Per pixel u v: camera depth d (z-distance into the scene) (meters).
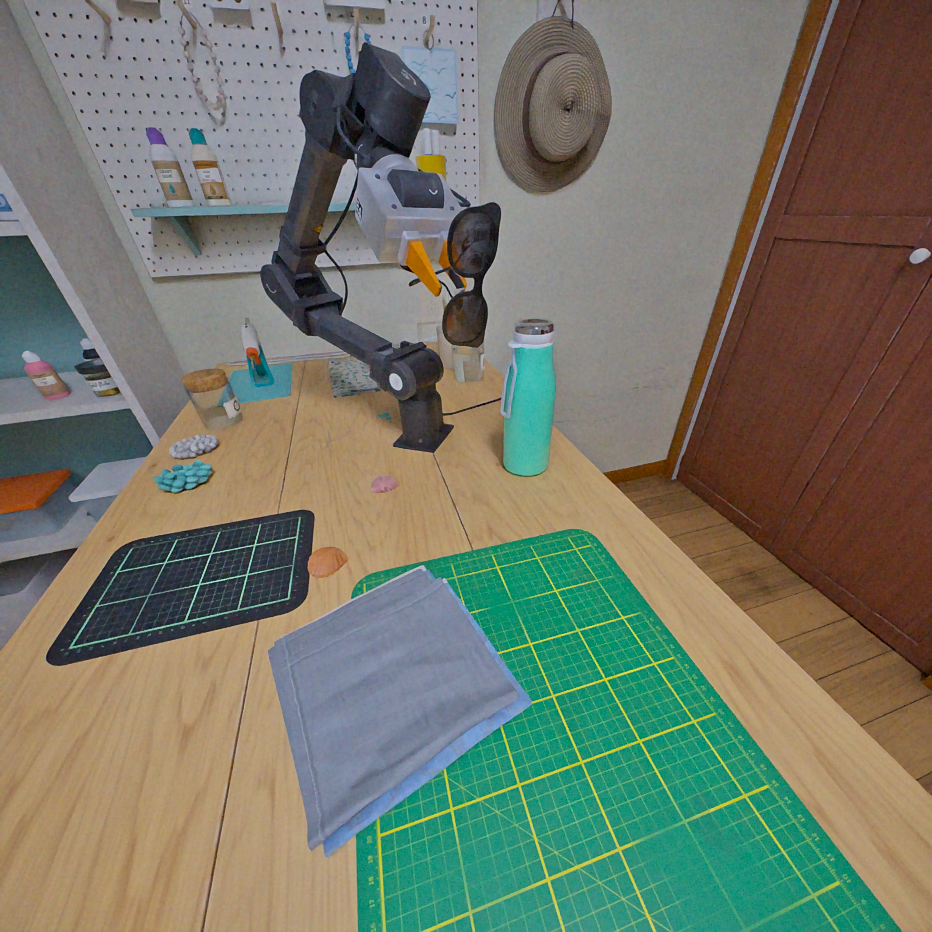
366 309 1.129
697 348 1.559
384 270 1.087
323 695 0.322
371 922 0.226
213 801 0.276
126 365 0.819
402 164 0.436
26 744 0.309
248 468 0.634
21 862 0.252
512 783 0.279
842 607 1.249
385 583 0.427
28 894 0.240
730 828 0.256
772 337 1.307
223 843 0.258
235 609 0.406
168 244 0.926
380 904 0.232
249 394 0.882
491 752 0.295
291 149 0.882
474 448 0.669
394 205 0.411
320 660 0.347
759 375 1.375
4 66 0.647
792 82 1.087
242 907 0.234
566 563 0.448
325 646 0.358
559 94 0.899
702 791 0.272
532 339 0.479
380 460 0.644
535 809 0.267
